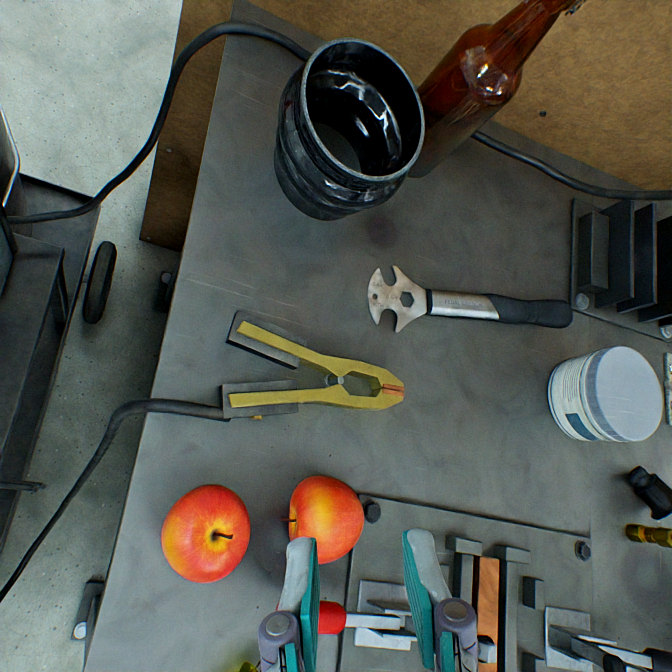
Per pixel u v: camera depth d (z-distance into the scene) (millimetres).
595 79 682
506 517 601
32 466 1173
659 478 660
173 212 1176
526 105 734
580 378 614
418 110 520
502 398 630
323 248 576
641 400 613
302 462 522
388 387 545
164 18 1484
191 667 455
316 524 451
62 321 1104
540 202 713
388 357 582
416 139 520
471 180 674
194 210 528
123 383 1270
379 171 584
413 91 520
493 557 576
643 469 664
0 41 1315
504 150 670
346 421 548
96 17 1412
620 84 685
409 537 243
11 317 763
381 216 612
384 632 479
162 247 1364
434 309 599
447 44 662
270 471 509
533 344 664
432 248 632
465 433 602
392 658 514
